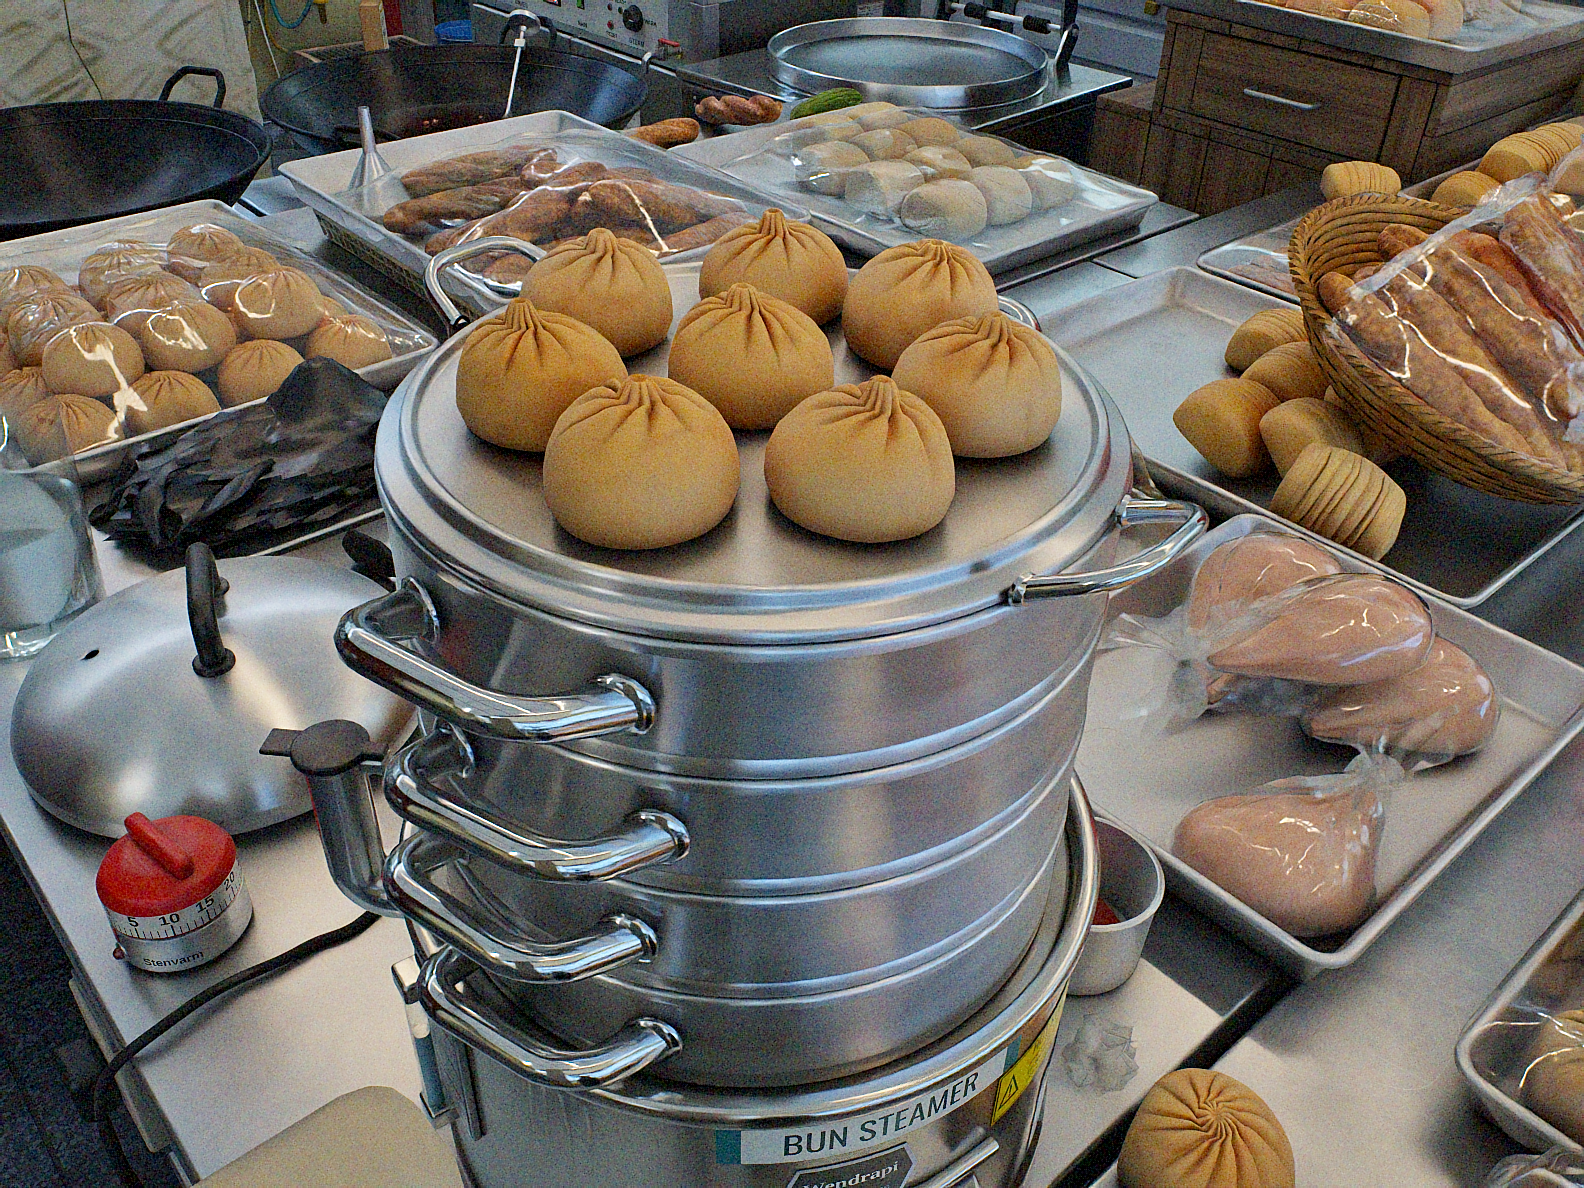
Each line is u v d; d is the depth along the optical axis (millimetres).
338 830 614
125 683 835
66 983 1573
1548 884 823
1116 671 980
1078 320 1446
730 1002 466
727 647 377
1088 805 605
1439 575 1095
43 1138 1411
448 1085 579
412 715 891
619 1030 489
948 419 439
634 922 446
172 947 725
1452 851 782
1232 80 2085
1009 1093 547
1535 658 948
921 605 386
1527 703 954
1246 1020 764
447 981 477
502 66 2405
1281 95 2034
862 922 452
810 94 2522
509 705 363
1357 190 1805
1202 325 1495
